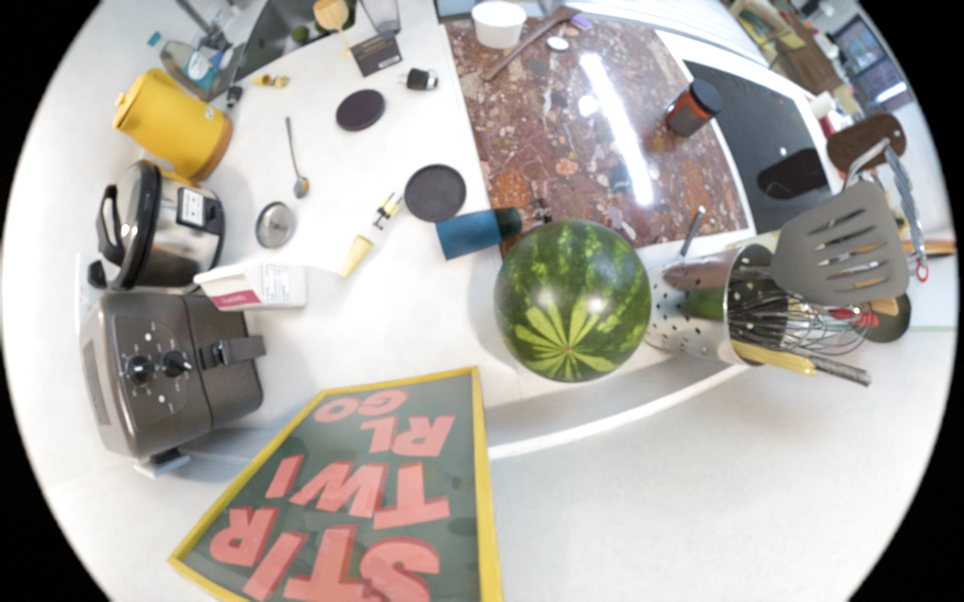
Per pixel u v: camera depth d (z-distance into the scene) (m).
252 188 0.379
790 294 0.136
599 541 0.117
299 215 0.377
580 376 0.230
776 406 0.157
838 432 0.076
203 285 0.247
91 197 0.154
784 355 0.140
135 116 0.157
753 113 0.383
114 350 0.122
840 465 0.054
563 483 0.187
